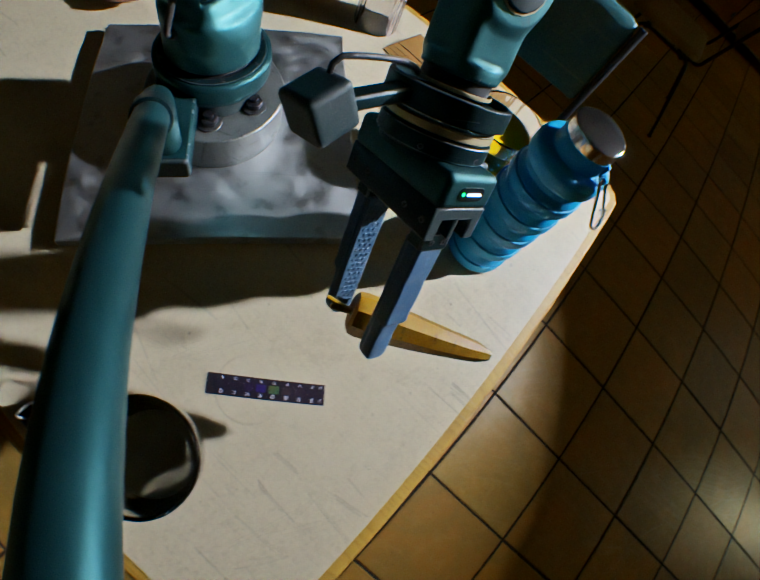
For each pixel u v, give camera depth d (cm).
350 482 38.3
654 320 155.2
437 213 21.5
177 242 40.4
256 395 38.6
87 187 38.6
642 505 128.0
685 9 284.2
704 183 199.0
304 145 46.9
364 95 18.0
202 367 38.1
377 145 24.1
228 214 41.9
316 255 44.7
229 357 39.1
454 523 110.8
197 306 39.7
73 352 10.3
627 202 172.5
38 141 39.9
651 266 164.5
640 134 193.6
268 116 41.6
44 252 36.8
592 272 153.1
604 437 132.3
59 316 11.5
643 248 166.2
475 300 48.1
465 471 116.6
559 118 94.0
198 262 41.1
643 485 130.5
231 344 39.5
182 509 33.5
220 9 29.6
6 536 79.2
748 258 190.9
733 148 224.5
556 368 135.5
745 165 222.8
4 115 39.6
